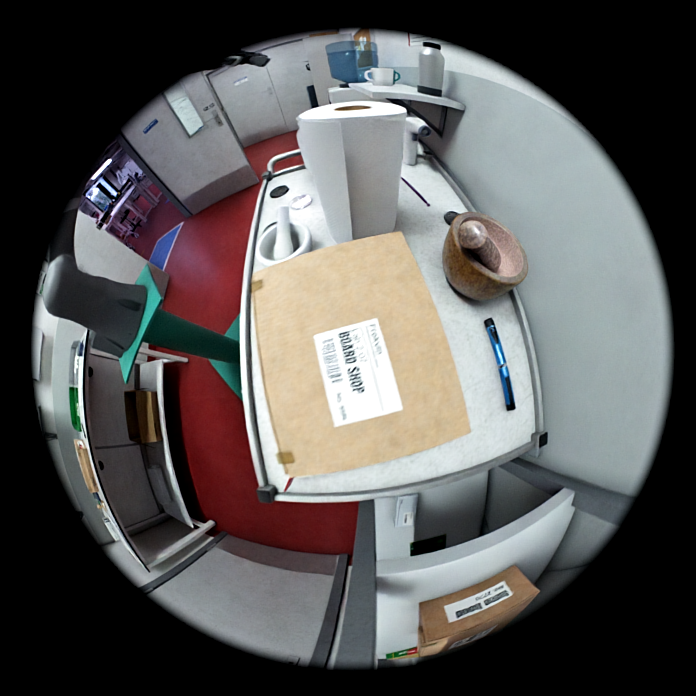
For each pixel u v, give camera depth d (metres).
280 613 0.266
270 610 0.271
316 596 0.448
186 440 1.079
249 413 0.270
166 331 0.522
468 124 0.218
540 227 0.212
